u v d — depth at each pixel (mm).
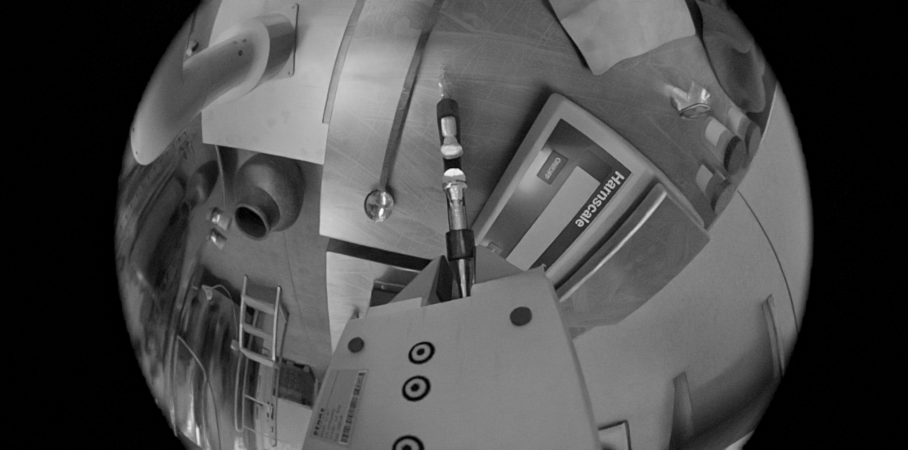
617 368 461
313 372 4243
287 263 1719
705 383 233
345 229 314
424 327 78
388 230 323
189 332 1161
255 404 1630
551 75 199
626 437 334
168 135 77
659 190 178
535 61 189
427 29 155
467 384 56
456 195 155
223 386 1212
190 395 736
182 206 550
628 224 209
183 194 547
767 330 126
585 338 586
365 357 72
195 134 508
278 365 1835
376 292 435
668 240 220
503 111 226
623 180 200
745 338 179
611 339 508
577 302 285
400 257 424
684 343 322
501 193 257
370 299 424
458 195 155
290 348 3187
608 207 220
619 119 230
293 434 3351
